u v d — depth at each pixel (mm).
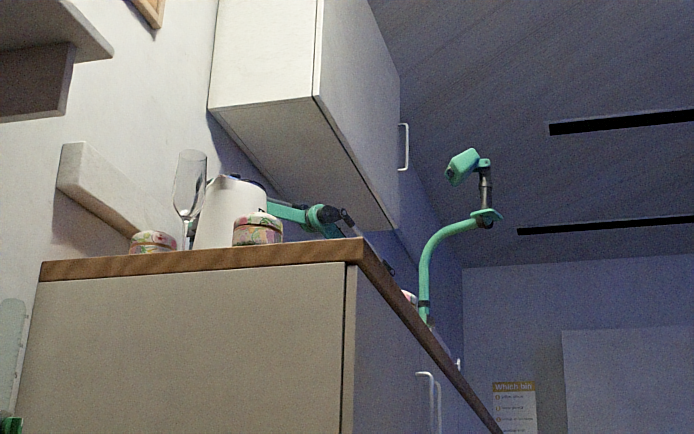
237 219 1450
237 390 1288
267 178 2550
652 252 6093
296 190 2624
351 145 2368
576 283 6239
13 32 1281
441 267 5596
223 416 1278
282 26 2212
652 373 5392
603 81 4032
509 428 5974
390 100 2926
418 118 4405
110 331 1387
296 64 2154
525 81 4051
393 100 2976
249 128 2266
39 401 1373
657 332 5479
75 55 1308
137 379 1340
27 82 1289
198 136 2139
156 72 1949
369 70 2654
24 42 1304
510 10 3549
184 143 2059
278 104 2147
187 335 1346
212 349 1325
